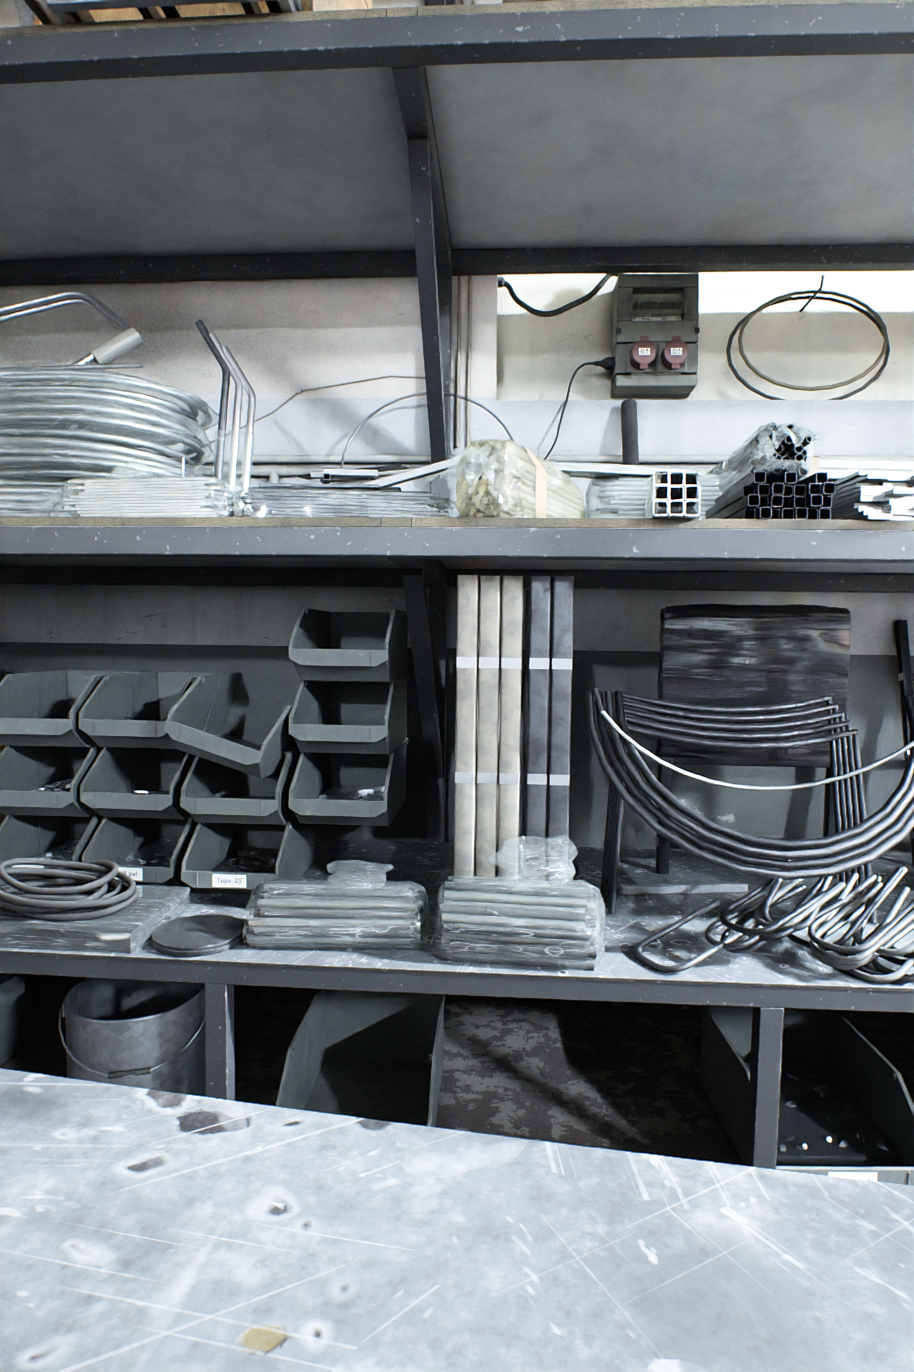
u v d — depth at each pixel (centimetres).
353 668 162.1
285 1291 26.3
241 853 187.4
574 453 213.5
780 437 131.2
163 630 223.9
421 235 164.7
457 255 206.7
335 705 193.8
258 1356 23.8
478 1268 27.4
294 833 175.1
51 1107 36.4
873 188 174.9
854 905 139.4
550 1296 26.3
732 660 184.7
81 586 224.8
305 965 133.9
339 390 216.7
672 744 186.9
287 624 221.5
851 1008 128.4
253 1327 24.9
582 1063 184.3
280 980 134.5
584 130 157.0
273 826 194.7
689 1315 25.5
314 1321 25.1
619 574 208.7
